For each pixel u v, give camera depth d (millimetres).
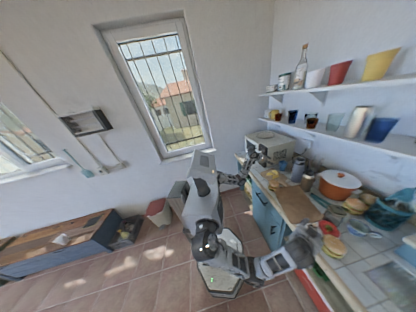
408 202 474
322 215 641
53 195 1425
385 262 469
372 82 448
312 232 438
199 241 440
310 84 730
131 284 1186
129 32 944
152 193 1707
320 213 663
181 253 1344
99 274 1320
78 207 1577
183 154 1586
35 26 805
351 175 706
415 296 391
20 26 793
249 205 1637
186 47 1055
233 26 1002
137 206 1772
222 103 1290
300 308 869
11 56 847
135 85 1116
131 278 1229
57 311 1116
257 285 506
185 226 722
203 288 1060
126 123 1201
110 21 865
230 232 1221
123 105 1122
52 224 1628
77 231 1411
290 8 867
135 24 944
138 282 1189
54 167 1300
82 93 1022
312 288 795
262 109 1413
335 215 565
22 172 1310
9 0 738
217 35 1010
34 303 1204
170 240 1499
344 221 622
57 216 1581
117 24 906
